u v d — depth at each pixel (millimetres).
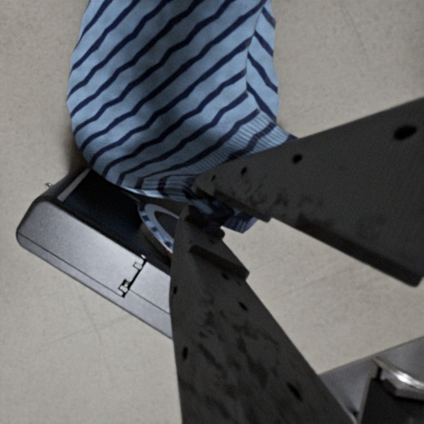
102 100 111
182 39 104
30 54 122
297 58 115
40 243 62
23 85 123
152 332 124
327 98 115
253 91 110
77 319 126
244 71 104
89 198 78
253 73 110
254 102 110
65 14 120
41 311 127
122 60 108
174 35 104
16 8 122
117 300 62
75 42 121
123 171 87
